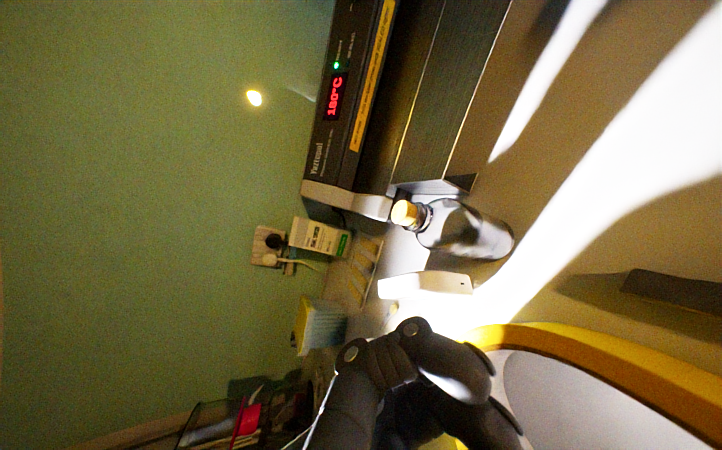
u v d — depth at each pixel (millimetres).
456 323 151
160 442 533
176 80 344
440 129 150
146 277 410
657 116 90
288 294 555
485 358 60
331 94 267
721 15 86
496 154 147
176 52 336
